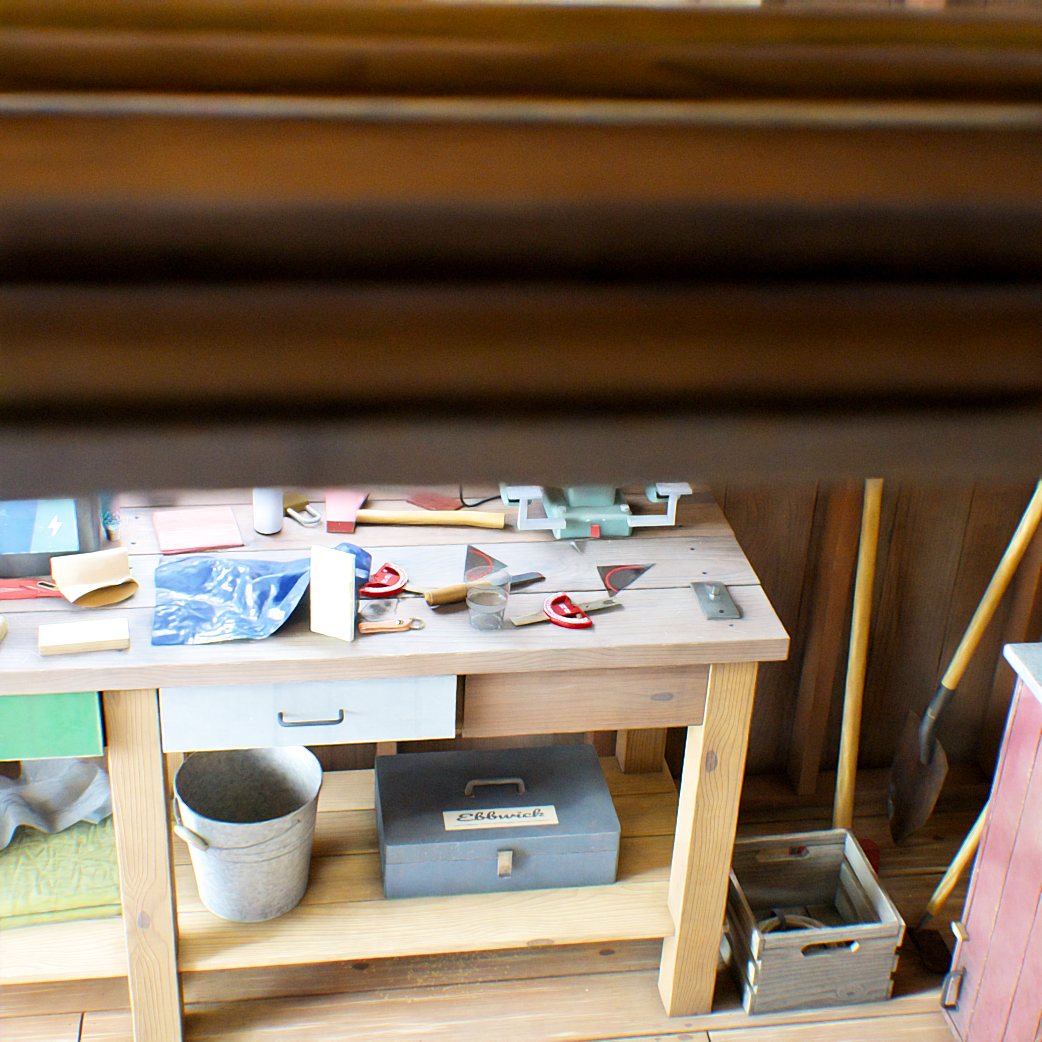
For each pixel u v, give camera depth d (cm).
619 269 45.8
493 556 289.4
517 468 39.1
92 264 43.5
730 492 340.0
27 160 56.8
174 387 37.1
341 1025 306.3
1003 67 67.6
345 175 57.0
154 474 37.7
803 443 39.9
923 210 47.0
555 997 315.5
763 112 67.8
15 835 309.3
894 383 39.7
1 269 43.3
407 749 358.7
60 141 59.2
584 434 38.9
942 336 39.3
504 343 37.8
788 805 371.6
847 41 76.0
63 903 294.4
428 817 308.7
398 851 301.6
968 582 360.5
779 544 348.0
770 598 354.4
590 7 74.4
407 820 307.6
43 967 286.3
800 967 309.8
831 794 372.1
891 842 363.3
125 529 292.0
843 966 311.9
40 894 294.9
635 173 59.0
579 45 65.6
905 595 359.6
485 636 265.0
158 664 253.1
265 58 63.2
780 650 269.8
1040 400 41.4
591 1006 313.8
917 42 76.5
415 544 292.2
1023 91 67.8
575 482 39.5
